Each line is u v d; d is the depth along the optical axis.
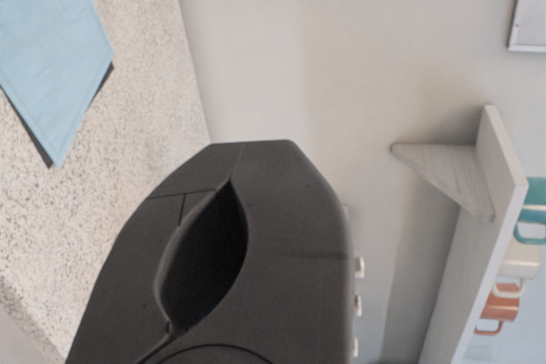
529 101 0.653
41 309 0.413
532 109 0.662
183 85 0.704
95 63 0.450
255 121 0.811
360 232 0.976
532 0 0.524
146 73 0.573
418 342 1.243
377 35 0.636
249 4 0.638
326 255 0.098
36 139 0.379
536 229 0.853
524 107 0.664
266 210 0.110
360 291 1.128
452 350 0.894
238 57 0.715
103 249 0.514
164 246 0.110
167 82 0.642
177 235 0.113
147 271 0.107
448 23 0.592
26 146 0.369
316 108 0.765
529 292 0.996
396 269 1.041
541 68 0.604
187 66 0.713
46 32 0.366
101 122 0.482
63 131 0.414
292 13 0.637
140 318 0.101
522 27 0.558
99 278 0.109
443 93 0.686
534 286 0.977
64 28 0.390
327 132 0.799
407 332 1.218
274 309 0.094
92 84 0.451
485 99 0.674
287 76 0.727
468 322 0.795
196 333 0.096
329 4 0.613
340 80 0.712
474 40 0.602
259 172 0.123
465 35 0.600
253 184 0.119
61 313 0.445
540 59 0.593
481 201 0.659
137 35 0.536
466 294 0.804
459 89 0.673
